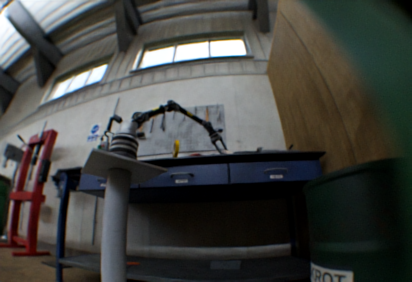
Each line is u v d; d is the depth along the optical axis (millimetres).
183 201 1479
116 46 2711
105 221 599
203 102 1941
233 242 1474
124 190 666
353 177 320
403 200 241
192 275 915
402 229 228
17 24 1300
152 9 2569
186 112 1041
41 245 1619
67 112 2242
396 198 249
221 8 2682
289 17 1017
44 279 813
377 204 271
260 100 1882
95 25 2576
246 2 2497
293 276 780
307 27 827
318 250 388
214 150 1743
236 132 1781
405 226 227
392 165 264
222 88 1984
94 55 2730
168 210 1610
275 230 1467
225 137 1756
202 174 971
